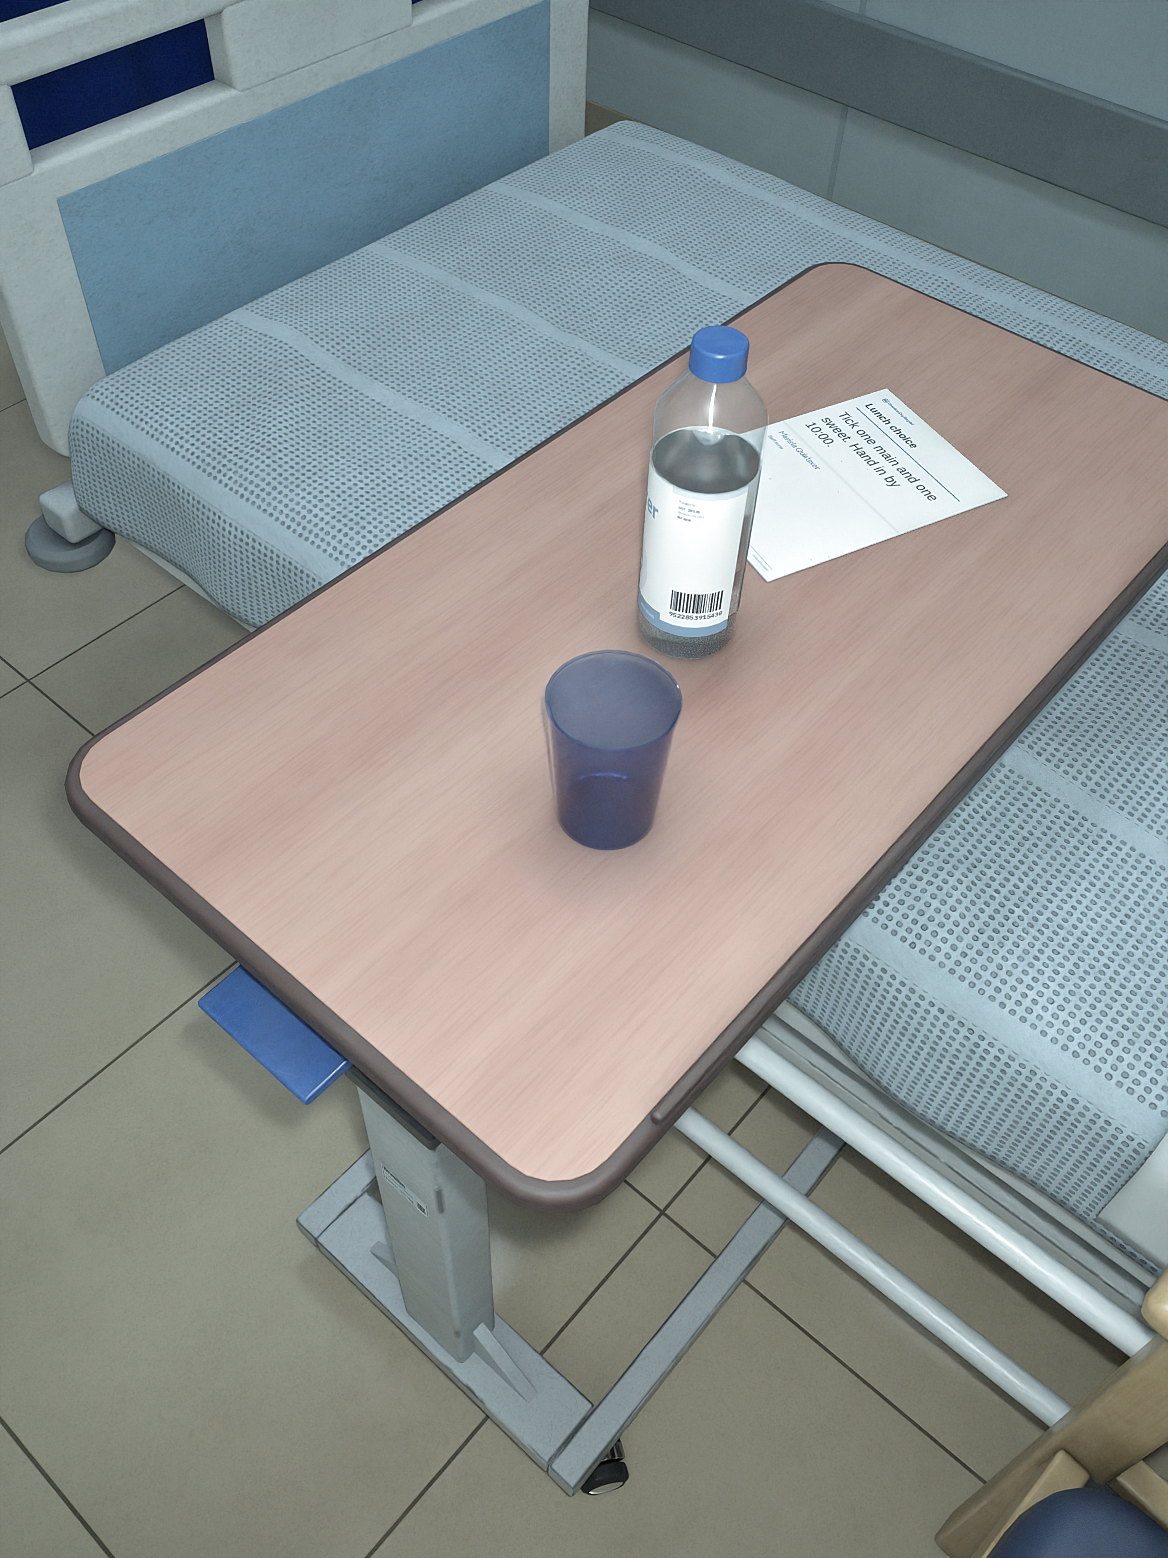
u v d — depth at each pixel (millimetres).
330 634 845
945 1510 1290
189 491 1269
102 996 1618
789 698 823
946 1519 1285
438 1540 1258
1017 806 1005
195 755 777
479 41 1602
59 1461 1290
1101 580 904
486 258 1493
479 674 827
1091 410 1032
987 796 1007
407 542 904
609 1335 1384
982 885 959
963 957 932
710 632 822
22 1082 1542
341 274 1473
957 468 975
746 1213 1472
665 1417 1335
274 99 1424
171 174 1375
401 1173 989
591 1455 1230
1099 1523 868
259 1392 1336
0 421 2344
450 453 1258
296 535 1206
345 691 814
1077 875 972
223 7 1324
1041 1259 965
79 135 1304
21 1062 1558
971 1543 1195
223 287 1502
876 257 1528
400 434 1277
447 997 679
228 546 1259
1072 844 989
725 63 2738
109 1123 1514
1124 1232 933
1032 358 1076
